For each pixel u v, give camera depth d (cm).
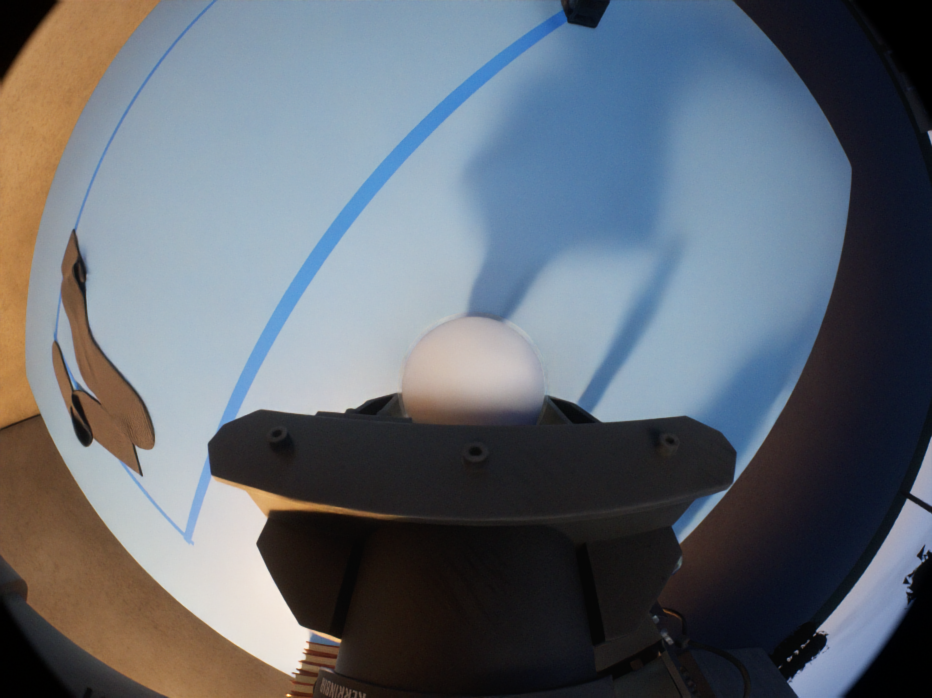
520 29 16.3
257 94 17.1
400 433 5.4
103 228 18.4
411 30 16.4
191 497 23.1
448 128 18.0
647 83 16.8
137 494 23.9
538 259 19.4
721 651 8.4
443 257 19.4
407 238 19.3
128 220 18.5
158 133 17.0
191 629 38.7
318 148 18.2
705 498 22.7
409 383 10.2
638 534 5.8
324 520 5.9
